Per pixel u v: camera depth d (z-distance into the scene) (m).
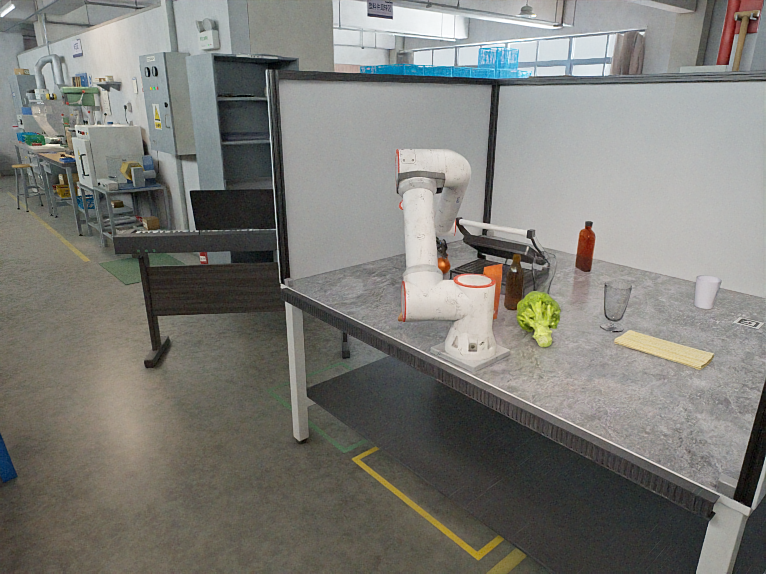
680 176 2.154
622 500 1.722
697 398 1.342
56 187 7.242
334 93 2.110
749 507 0.984
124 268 4.816
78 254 5.262
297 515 1.979
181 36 4.430
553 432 1.252
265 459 2.285
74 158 5.884
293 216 2.128
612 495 1.743
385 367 2.569
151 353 3.122
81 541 1.860
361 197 2.331
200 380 2.922
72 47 7.022
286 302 2.184
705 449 1.147
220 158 3.566
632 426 1.227
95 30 6.151
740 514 1.008
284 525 1.932
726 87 1.970
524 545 1.547
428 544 1.852
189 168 4.905
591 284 2.165
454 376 1.462
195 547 1.837
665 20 9.152
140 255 2.912
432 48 13.318
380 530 1.911
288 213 2.110
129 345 3.333
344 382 2.432
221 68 3.818
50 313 3.823
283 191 2.036
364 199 2.344
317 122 2.092
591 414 1.273
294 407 2.337
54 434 2.450
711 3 8.503
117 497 2.065
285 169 2.052
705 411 1.286
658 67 9.393
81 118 7.393
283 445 2.377
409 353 1.587
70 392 2.800
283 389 2.834
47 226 6.401
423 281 1.468
